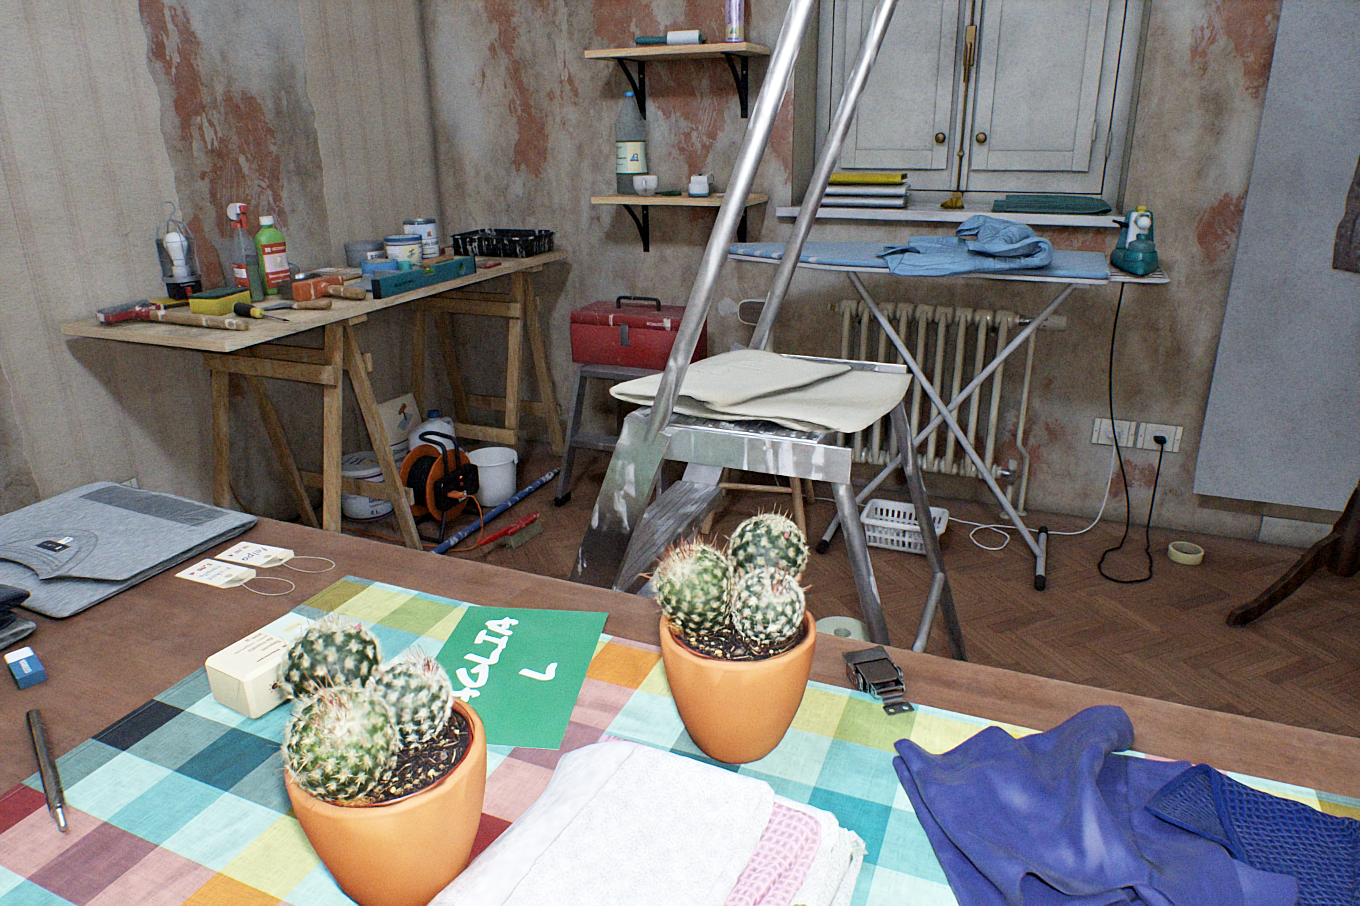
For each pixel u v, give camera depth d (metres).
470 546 2.698
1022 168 2.806
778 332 3.037
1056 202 2.717
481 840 0.606
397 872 0.504
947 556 2.589
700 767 0.575
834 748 0.692
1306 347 2.409
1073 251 2.401
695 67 2.849
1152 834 0.589
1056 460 2.808
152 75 2.256
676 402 1.031
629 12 2.874
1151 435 2.663
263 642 0.763
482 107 3.198
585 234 3.204
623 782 0.578
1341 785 0.638
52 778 0.646
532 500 3.023
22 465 2.076
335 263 2.941
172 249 2.205
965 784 0.611
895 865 0.580
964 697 0.751
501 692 0.765
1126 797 0.627
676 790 0.566
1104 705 0.694
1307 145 2.259
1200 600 2.323
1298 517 2.580
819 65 2.966
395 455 3.052
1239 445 2.550
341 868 0.503
